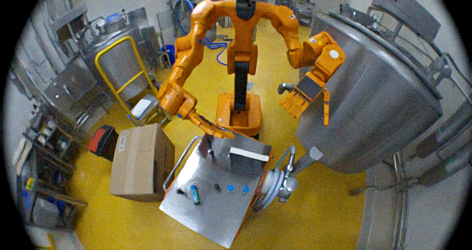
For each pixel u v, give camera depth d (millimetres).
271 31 4605
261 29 4676
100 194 1107
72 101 1084
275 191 655
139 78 1382
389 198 844
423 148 488
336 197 1303
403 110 328
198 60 569
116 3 1121
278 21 612
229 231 487
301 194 1353
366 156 635
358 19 1093
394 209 694
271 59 3039
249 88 2331
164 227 1069
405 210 542
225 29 4466
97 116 1793
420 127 301
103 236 796
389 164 995
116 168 900
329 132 750
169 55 2493
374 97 424
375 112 450
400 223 485
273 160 1594
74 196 940
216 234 476
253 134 1487
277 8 556
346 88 537
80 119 1393
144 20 1532
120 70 1101
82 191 1037
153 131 1152
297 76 2676
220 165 667
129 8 1414
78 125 1293
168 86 461
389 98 363
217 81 2416
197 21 553
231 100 1271
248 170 610
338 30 447
